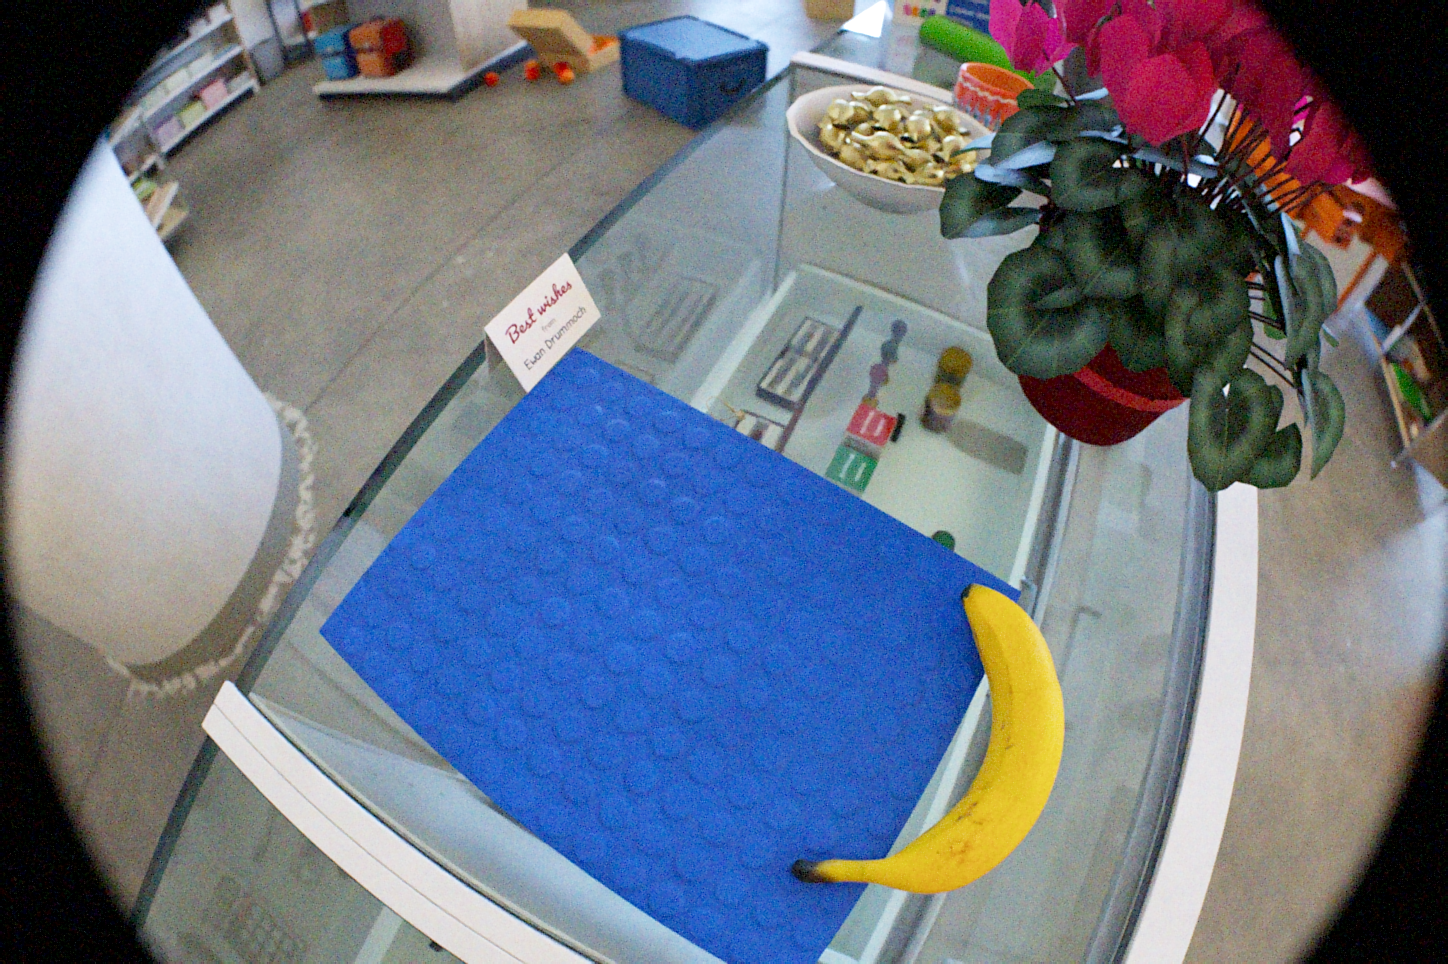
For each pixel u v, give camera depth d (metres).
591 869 0.277
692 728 0.314
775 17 3.145
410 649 0.328
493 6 2.362
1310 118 0.149
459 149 2.289
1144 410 0.344
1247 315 0.229
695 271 1.854
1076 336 0.276
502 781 0.296
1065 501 0.915
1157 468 1.556
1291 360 0.245
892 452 0.909
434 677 0.321
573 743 0.308
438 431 1.561
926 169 0.458
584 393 0.414
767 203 2.041
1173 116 0.163
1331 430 0.252
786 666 0.331
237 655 1.240
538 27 2.321
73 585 0.785
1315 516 1.495
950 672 0.329
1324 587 1.371
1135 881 0.307
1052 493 0.949
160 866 0.248
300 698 1.206
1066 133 0.280
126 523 0.858
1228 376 0.247
